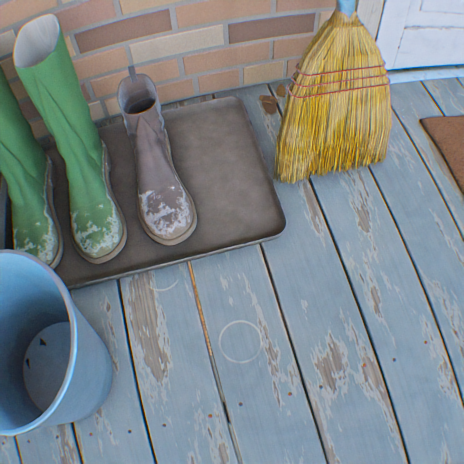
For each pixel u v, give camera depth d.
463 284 0.730
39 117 0.872
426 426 0.608
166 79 0.897
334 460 0.593
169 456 0.602
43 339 0.691
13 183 0.710
